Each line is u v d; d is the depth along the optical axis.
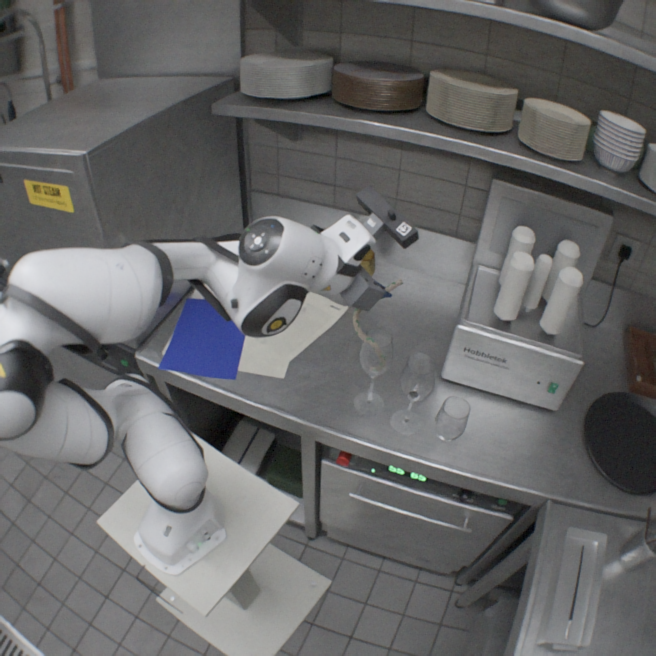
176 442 0.645
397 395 1.130
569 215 0.991
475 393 1.135
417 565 1.492
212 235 1.433
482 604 1.443
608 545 0.797
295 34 1.123
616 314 1.279
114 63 1.364
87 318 0.445
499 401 1.115
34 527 1.561
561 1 0.644
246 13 1.141
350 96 0.992
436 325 1.316
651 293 1.198
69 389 0.551
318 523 1.610
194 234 1.334
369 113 1.000
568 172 0.838
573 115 0.864
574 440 1.018
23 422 0.387
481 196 1.268
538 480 0.942
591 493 0.903
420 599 1.478
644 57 0.605
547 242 1.058
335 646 1.340
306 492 1.369
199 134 1.193
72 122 1.007
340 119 0.972
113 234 1.000
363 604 1.469
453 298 1.406
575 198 0.986
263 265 0.593
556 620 0.683
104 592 1.409
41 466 1.796
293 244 0.601
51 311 0.408
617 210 1.101
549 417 1.074
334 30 1.101
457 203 1.314
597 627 0.654
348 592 1.506
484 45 0.981
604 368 1.195
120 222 1.011
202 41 1.214
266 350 1.228
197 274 0.685
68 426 0.515
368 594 1.500
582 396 1.121
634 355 1.207
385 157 1.309
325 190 1.463
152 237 1.148
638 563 0.707
